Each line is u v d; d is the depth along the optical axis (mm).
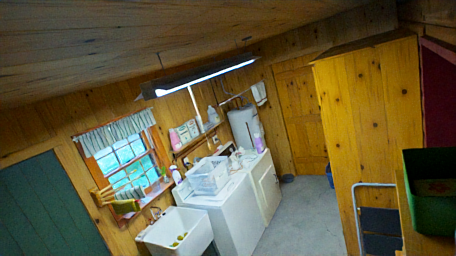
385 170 1914
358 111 1836
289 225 3167
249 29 1543
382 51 1610
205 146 3555
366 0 2269
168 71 3066
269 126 4131
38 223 1809
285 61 3577
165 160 2875
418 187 599
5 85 837
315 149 3913
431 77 1349
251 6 838
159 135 2856
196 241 2344
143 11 520
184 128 3051
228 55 3968
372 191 2037
